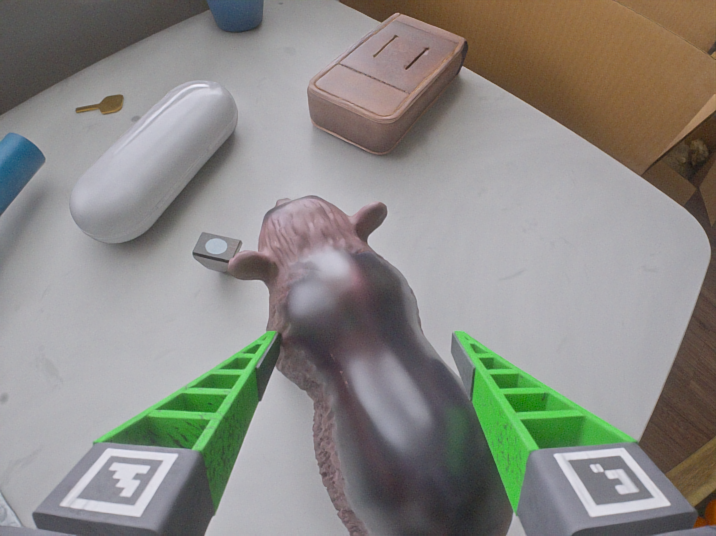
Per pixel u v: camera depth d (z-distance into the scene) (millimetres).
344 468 135
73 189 239
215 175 298
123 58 370
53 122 320
